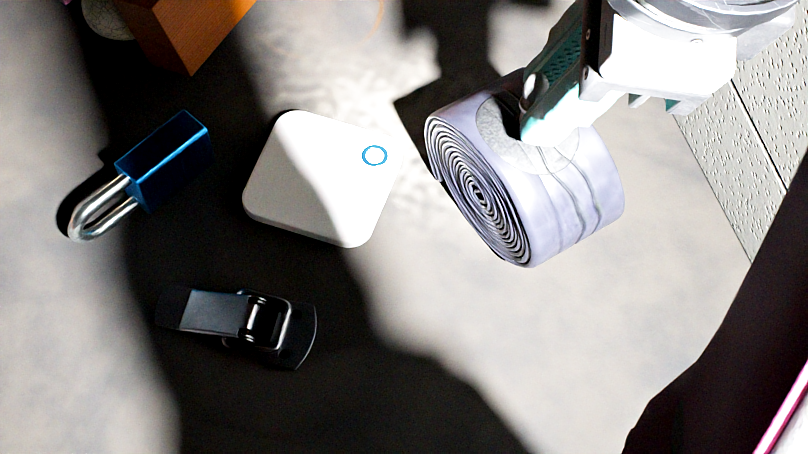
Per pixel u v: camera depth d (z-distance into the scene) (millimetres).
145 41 710
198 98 728
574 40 562
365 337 679
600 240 699
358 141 707
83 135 719
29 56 736
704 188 711
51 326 679
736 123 949
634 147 719
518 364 674
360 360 674
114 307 683
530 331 681
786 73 850
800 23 812
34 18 745
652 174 713
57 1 749
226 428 661
